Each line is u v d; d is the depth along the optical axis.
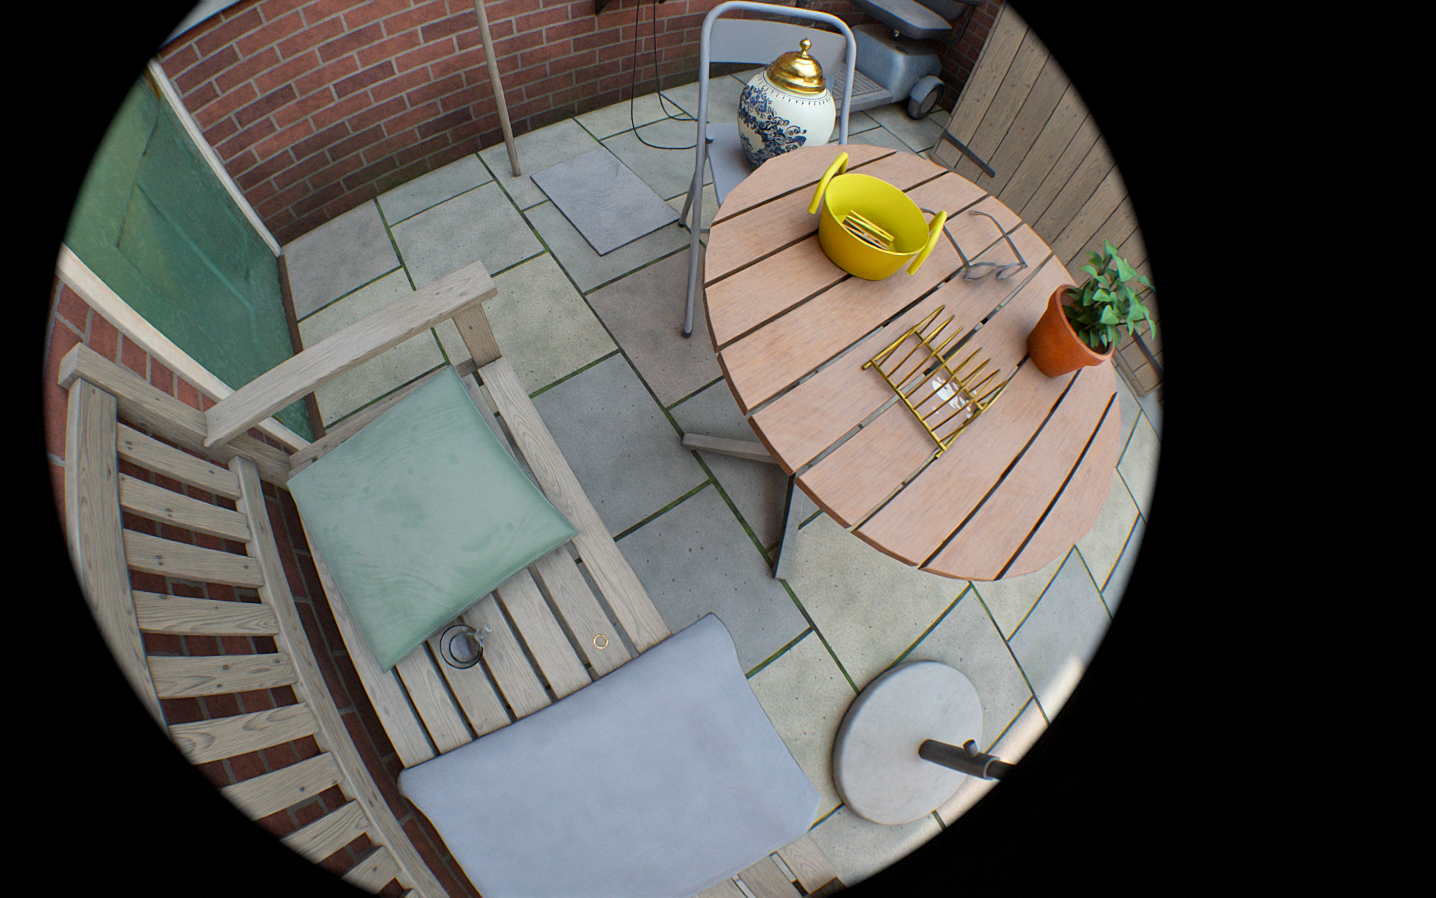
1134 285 1.117
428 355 1.365
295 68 1.124
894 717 0.833
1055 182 1.283
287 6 0.943
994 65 1.248
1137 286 1.104
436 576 0.606
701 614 1.038
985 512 0.426
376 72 1.301
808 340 0.527
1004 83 1.257
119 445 0.402
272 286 1.404
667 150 1.772
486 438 0.714
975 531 0.418
